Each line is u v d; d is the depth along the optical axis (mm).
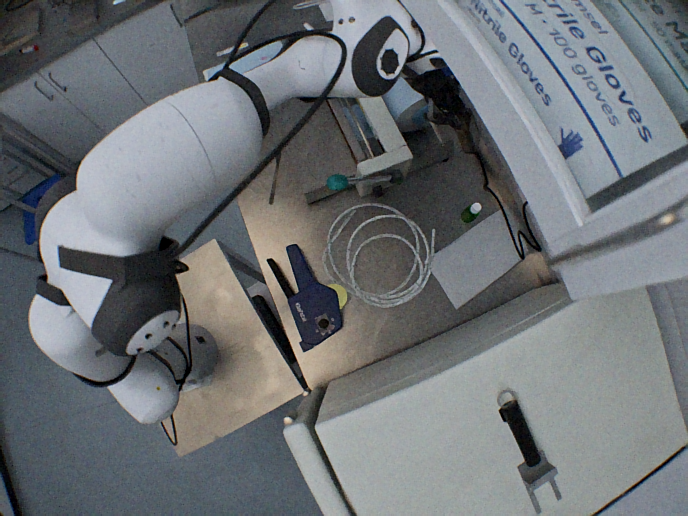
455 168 961
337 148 882
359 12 406
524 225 885
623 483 417
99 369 400
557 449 435
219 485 1601
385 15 419
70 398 1666
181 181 298
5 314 1750
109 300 292
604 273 239
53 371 1693
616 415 441
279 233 926
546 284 878
